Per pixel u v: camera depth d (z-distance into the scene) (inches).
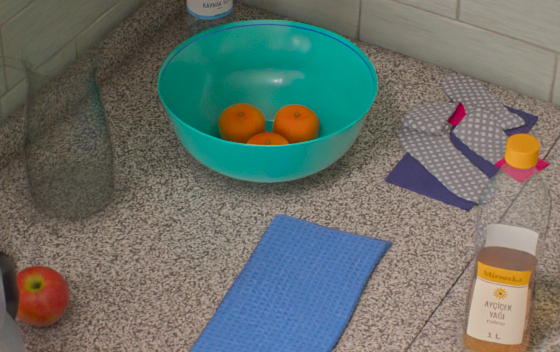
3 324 60.45
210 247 74.23
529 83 83.96
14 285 65.38
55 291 68.42
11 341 60.59
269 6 90.54
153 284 72.13
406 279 72.62
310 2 88.77
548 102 83.87
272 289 71.69
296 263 73.13
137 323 70.08
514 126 81.43
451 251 74.20
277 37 81.71
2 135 77.76
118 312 70.62
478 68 85.20
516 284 65.79
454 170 78.74
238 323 69.87
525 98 84.13
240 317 70.18
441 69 86.18
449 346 69.15
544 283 72.47
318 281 72.16
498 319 67.07
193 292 71.75
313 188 77.83
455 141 80.79
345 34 88.76
